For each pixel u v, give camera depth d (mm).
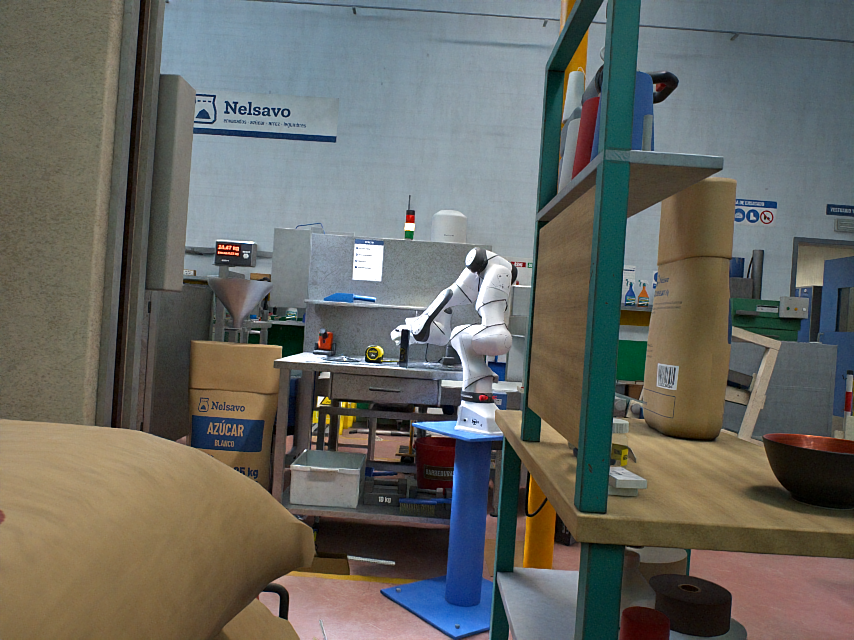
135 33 1221
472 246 3573
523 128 6870
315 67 6876
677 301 1341
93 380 1187
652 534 731
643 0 6861
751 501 843
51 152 1162
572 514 755
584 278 811
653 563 1341
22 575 188
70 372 1163
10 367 1164
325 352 3418
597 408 740
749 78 6860
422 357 3576
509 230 6874
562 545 3365
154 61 1311
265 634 512
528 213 6873
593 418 740
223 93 6878
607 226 740
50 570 199
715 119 6863
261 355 3169
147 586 238
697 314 1308
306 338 3578
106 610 210
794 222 6863
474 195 6875
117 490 263
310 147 6879
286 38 6876
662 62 6863
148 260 1382
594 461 741
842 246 6944
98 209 1165
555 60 1133
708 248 1293
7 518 205
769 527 731
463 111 6872
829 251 8705
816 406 4646
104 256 1197
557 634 1248
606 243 740
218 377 3169
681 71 6862
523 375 3734
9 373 1164
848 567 3294
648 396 1450
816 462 804
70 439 299
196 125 6880
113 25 1168
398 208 6878
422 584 2704
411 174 6876
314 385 3736
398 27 6872
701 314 1305
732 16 6859
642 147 823
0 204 1163
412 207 6877
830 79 6857
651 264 6870
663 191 871
